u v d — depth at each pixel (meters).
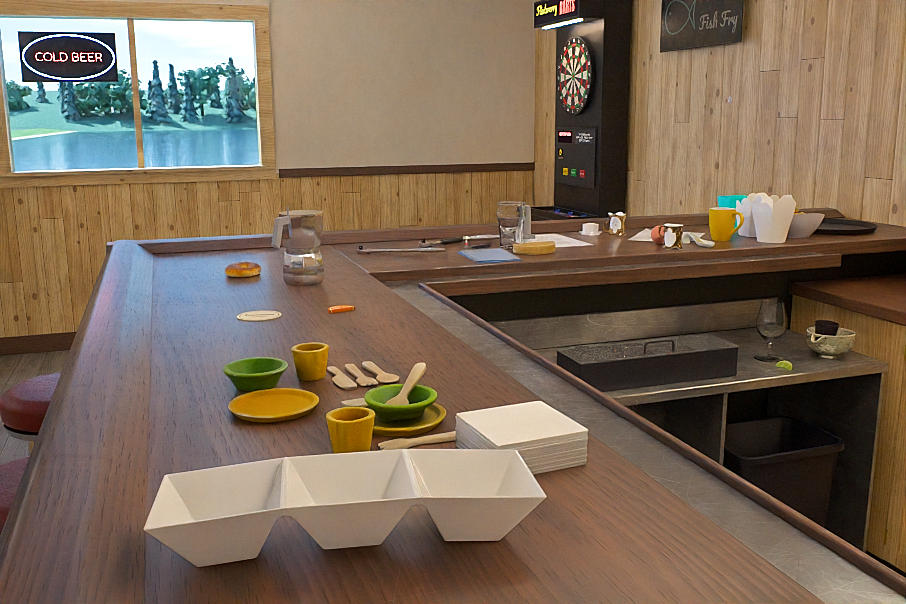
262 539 0.791
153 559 0.817
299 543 0.848
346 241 2.887
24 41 5.243
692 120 4.527
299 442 1.114
